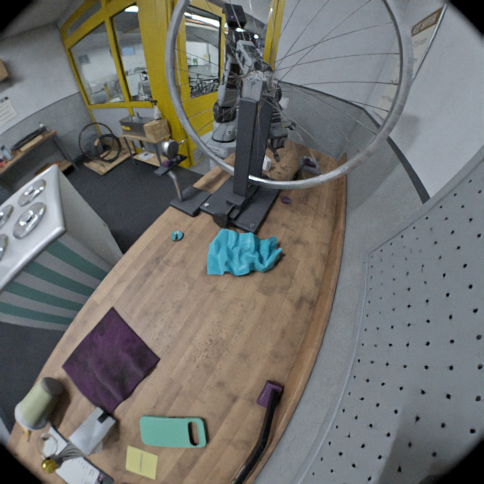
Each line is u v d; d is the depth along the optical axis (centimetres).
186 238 49.7
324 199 66.0
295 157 84.6
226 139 85.0
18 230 40.7
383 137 23.9
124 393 23.5
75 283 65.1
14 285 34.3
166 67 30.8
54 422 13.5
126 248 140.0
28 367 58.3
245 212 54.6
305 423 17.3
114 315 34.2
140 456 15.7
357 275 30.8
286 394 25.8
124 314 35.1
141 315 35.7
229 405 26.3
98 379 24.3
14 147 102.2
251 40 35.3
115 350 29.3
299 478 8.0
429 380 6.5
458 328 6.5
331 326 30.5
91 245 69.3
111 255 93.5
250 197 57.5
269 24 56.6
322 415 16.0
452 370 5.1
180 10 17.1
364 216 38.5
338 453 8.2
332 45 53.7
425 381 6.7
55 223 46.9
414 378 7.9
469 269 7.4
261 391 28.2
